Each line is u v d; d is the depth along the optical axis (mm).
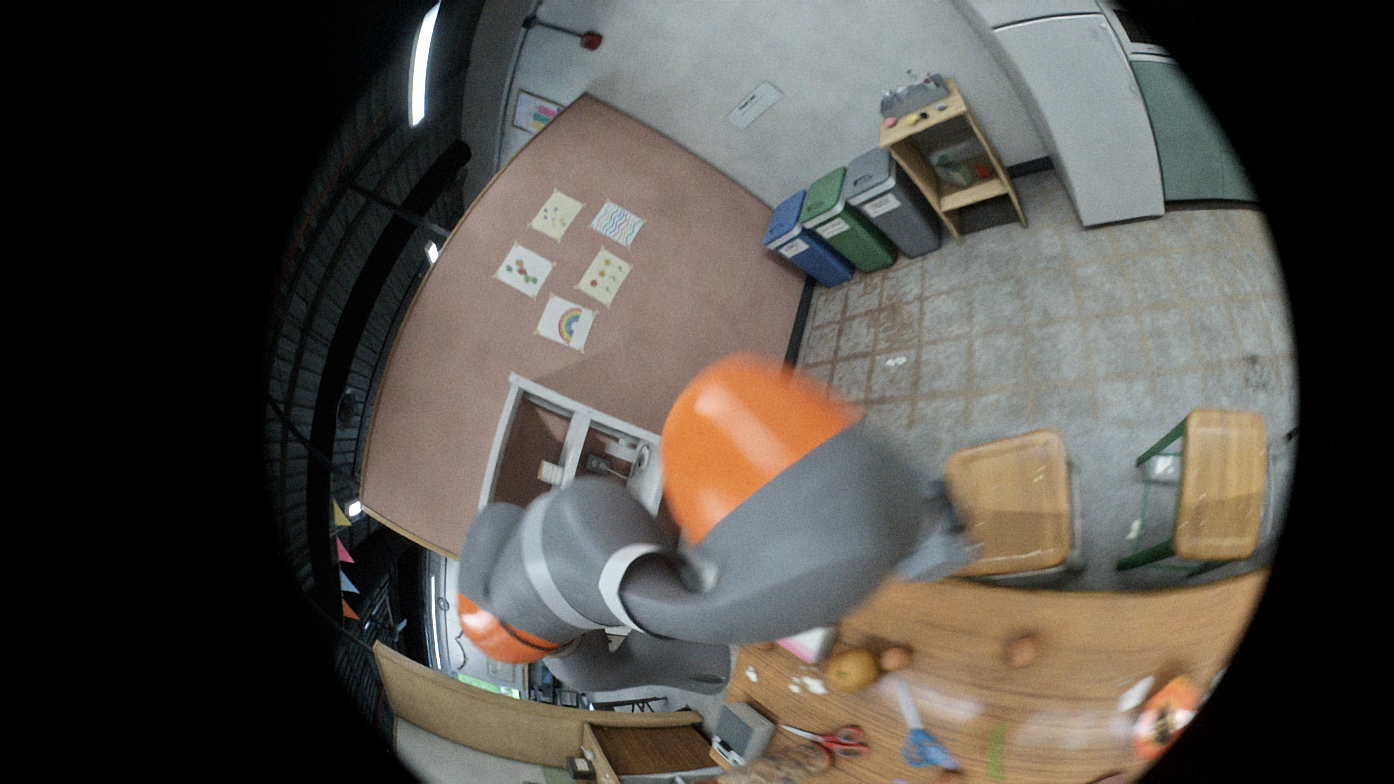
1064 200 1242
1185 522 269
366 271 852
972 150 1514
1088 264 1100
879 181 1532
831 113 1599
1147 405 770
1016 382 1301
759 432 178
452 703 671
